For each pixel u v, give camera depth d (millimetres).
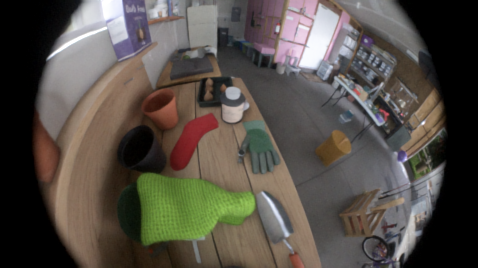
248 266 191
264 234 248
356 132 1866
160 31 588
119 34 147
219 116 476
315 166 1352
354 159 1453
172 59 825
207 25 1885
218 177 336
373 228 504
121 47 182
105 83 136
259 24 2766
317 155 1437
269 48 2421
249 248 224
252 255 211
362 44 1849
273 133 1605
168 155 357
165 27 671
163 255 176
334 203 1054
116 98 253
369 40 1534
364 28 1556
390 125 1922
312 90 2547
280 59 2754
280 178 348
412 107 964
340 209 1000
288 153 1439
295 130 1679
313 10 1528
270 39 2562
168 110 348
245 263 196
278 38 2248
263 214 271
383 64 1472
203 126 432
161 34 620
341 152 1066
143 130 286
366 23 1151
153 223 145
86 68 109
